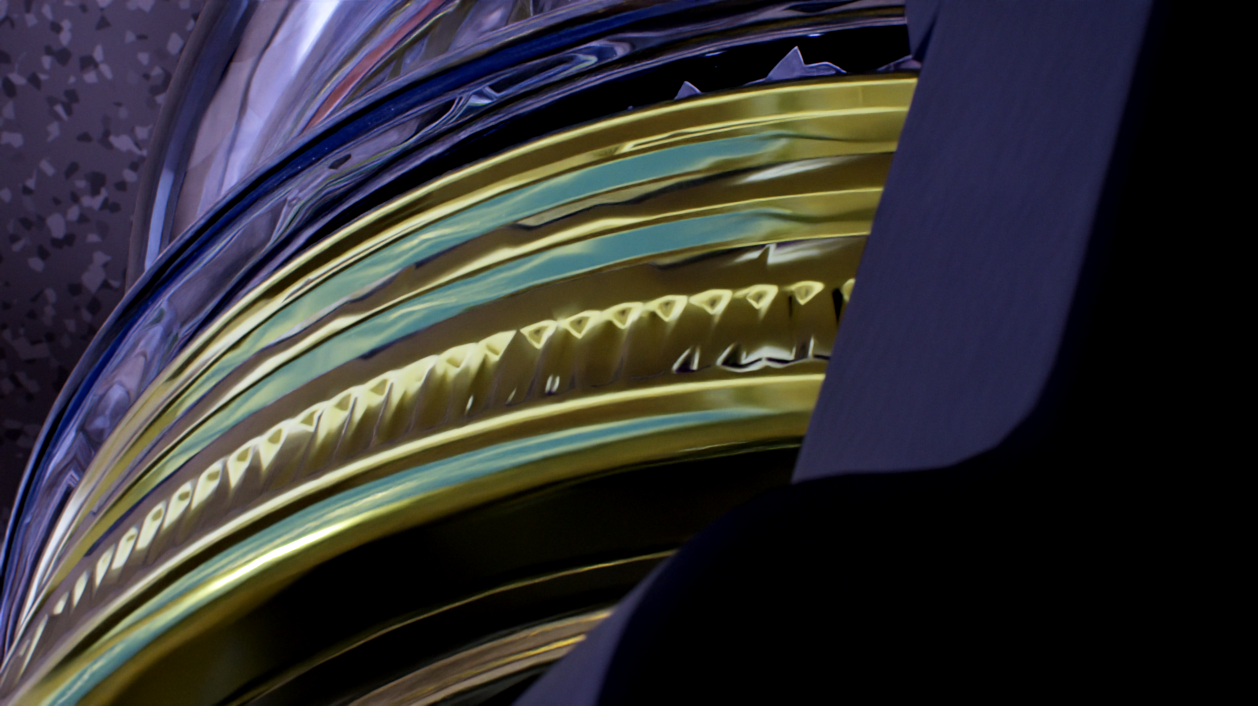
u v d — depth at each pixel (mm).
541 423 87
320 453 92
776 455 85
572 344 90
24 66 513
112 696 94
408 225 101
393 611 91
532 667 93
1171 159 52
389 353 94
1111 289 51
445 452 88
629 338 89
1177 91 53
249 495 93
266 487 92
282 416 95
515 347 91
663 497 87
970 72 63
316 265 103
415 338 94
